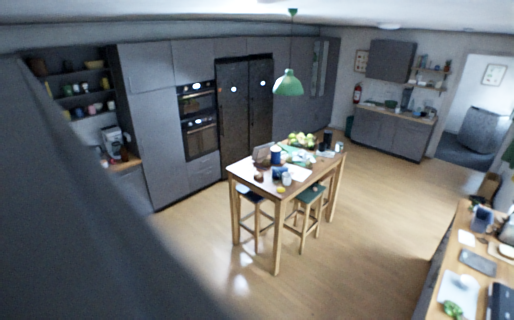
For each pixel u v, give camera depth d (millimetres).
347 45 5261
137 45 2400
